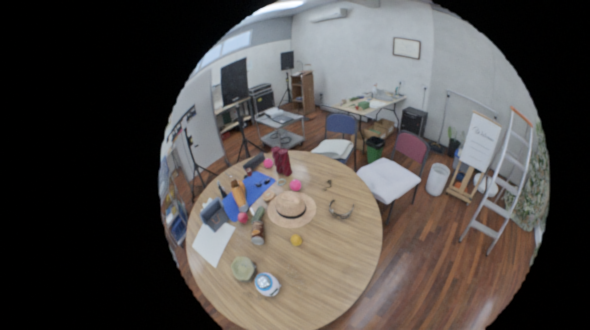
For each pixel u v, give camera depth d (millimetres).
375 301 1308
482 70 1916
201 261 706
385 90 3444
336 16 2646
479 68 1935
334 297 721
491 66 1703
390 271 1530
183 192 2093
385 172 1839
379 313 1218
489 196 2251
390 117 3745
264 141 2919
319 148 2035
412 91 3110
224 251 815
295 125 3770
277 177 1318
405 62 2817
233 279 699
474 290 1245
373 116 3990
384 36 2664
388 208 2108
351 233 996
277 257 853
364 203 1162
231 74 1377
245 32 2453
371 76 3427
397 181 1685
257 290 690
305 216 1065
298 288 739
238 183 1049
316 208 1118
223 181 1262
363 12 2426
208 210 884
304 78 3646
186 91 1196
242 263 750
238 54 2838
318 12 2665
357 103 2656
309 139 3276
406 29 2307
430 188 2250
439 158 2949
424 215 2029
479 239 1719
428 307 1216
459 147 3083
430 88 2849
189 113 1408
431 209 2097
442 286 1361
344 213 1099
